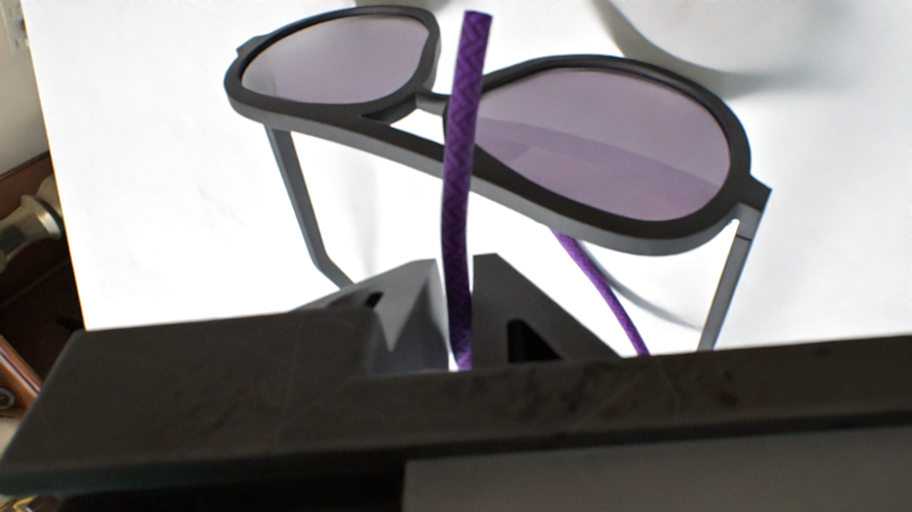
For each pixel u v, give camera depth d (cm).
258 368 6.0
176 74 27.8
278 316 6.4
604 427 5.1
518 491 5.0
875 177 15.3
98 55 30.2
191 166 31.8
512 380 5.5
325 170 26.3
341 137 15.1
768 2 14.3
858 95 14.4
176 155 31.9
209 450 5.4
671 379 5.3
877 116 14.5
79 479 5.5
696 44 15.6
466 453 5.3
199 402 5.8
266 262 33.7
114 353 6.4
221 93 26.9
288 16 22.2
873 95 14.3
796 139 15.7
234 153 29.1
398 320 7.8
